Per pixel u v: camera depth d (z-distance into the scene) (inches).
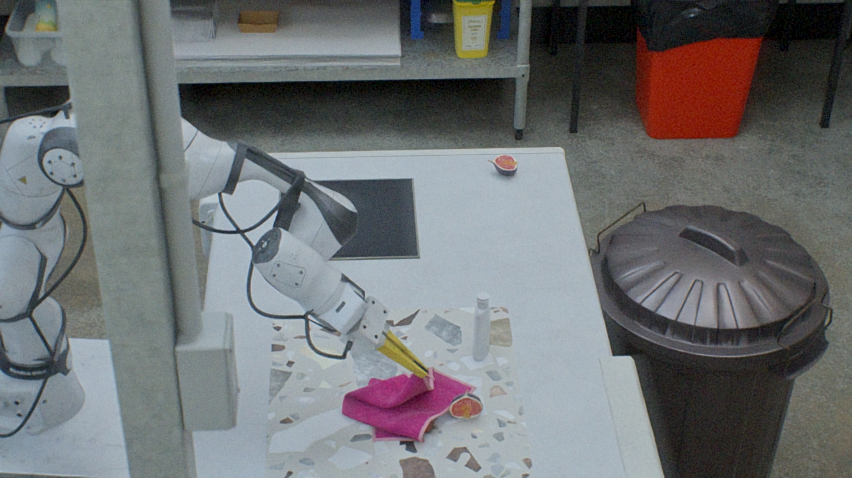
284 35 189.51
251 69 185.56
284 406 100.23
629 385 102.20
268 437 97.72
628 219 179.33
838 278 170.09
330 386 101.97
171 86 48.77
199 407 56.14
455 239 116.51
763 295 120.88
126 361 54.54
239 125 196.15
